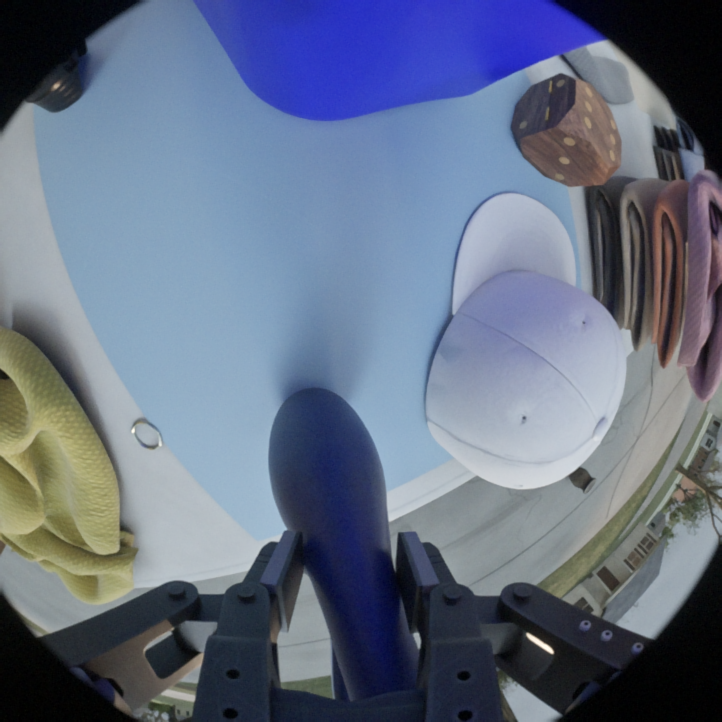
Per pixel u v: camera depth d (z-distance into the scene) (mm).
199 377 189
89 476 164
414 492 286
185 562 260
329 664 2862
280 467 130
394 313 206
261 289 179
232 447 214
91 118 95
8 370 105
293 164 154
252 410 207
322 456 125
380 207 176
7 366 105
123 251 145
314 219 170
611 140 111
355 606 69
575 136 115
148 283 157
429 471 279
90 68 70
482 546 1912
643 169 213
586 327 135
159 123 118
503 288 185
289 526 110
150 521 227
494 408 163
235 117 131
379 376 221
